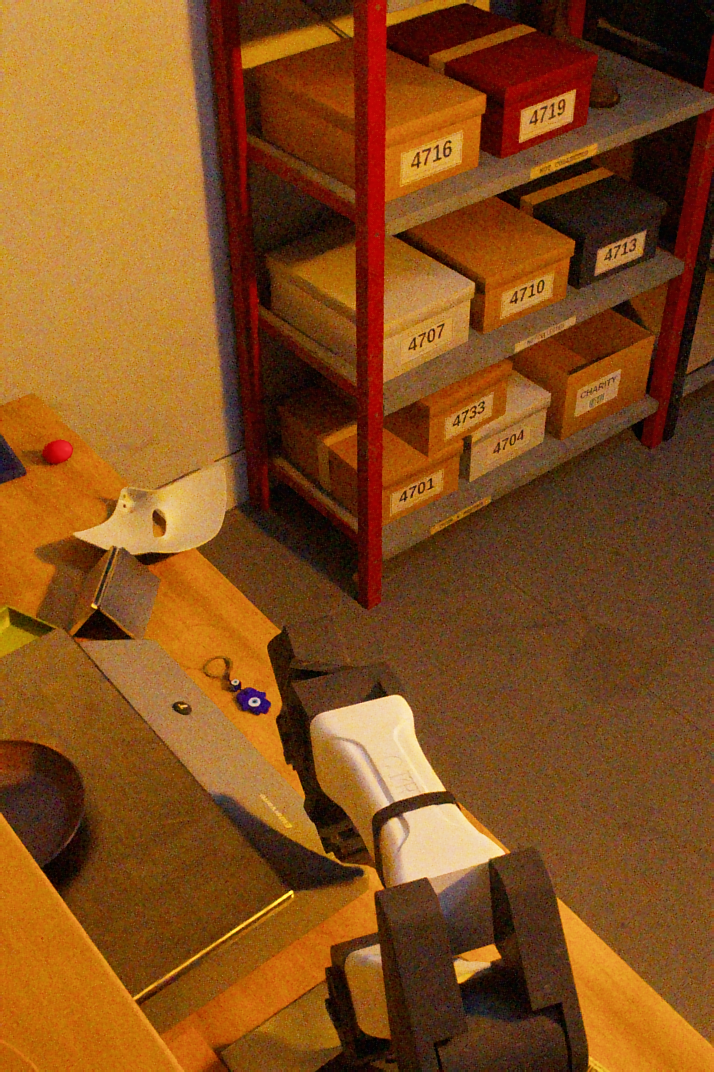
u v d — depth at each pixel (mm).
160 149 2265
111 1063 480
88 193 2218
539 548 2788
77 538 1422
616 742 2389
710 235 2724
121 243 2316
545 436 2855
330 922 1111
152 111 2214
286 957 1086
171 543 1464
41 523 1499
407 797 730
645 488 2943
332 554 2769
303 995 1045
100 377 2447
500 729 2411
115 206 2267
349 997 900
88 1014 494
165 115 2235
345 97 2142
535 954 655
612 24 2733
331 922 1111
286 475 2754
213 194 2390
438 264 2448
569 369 3041
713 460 3022
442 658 2544
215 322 2559
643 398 2966
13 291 2225
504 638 2586
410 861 679
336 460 2609
